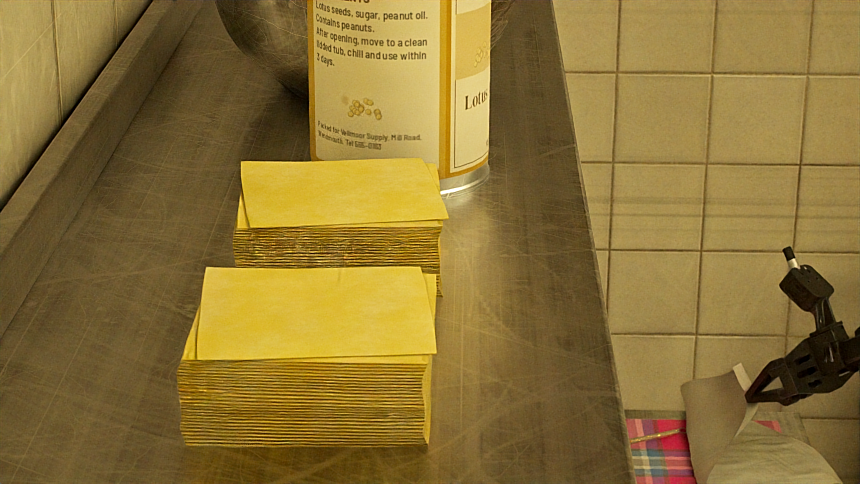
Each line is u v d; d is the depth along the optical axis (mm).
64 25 917
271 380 612
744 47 2926
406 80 833
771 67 2936
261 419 618
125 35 1080
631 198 3019
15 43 819
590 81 2950
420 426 617
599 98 2960
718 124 2971
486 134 875
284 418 617
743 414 2161
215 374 612
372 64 831
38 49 863
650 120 2971
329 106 851
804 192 3008
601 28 2920
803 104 2956
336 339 624
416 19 823
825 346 2060
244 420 618
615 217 3031
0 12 792
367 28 826
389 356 613
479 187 874
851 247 3040
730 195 3013
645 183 3009
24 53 836
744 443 2252
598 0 2904
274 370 610
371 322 638
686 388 2297
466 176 864
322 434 618
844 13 2903
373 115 840
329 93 849
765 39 2920
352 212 744
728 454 2224
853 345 2044
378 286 669
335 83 844
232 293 661
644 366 3124
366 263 736
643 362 3121
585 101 2962
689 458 2216
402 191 769
